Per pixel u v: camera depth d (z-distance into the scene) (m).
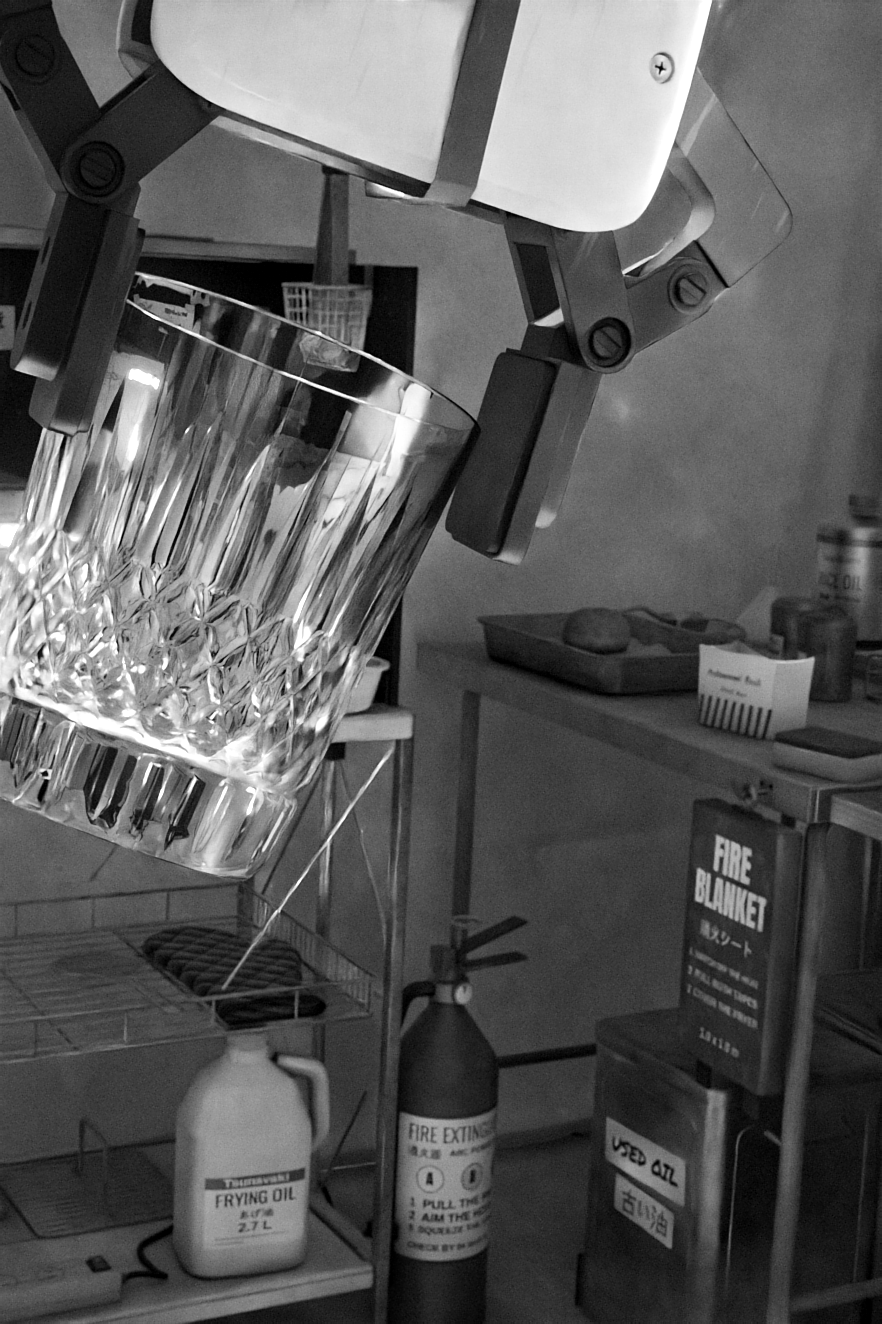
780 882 1.962
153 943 2.315
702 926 2.069
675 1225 2.276
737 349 2.922
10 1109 2.505
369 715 2.096
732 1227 2.243
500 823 2.809
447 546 2.768
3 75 0.374
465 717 2.651
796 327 2.931
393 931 2.159
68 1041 2.071
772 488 2.945
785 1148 2.092
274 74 0.374
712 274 0.421
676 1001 3.004
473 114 0.385
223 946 2.317
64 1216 2.297
